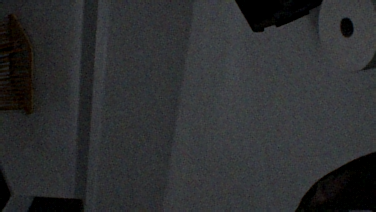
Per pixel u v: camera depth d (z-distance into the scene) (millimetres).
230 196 725
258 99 643
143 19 728
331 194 394
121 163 844
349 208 371
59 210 138
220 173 735
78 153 922
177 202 849
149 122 807
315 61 557
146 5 718
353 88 522
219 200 748
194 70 747
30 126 1425
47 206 139
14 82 1486
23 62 1411
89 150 861
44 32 1236
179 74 768
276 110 620
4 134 1433
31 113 1407
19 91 1364
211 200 765
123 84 776
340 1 430
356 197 375
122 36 740
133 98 787
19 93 1458
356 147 531
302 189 605
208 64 717
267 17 461
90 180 879
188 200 819
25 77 1418
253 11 469
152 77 770
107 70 765
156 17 726
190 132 782
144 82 774
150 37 740
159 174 854
